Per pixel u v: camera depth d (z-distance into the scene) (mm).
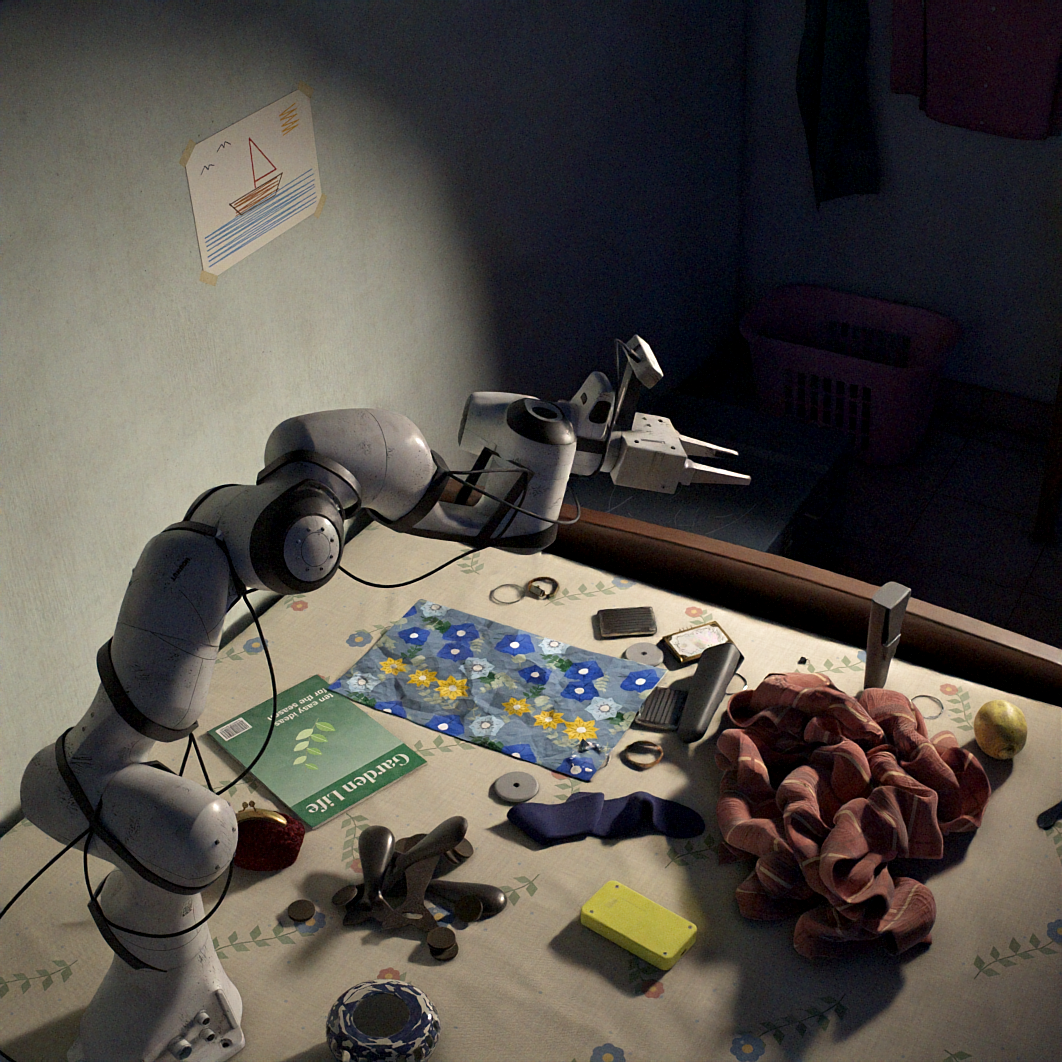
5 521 1959
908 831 1869
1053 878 1858
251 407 2372
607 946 1804
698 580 2452
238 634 2496
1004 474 3673
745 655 2277
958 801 1920
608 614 2357
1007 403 3825
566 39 2927
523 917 1848
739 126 3808
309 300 2431
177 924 1572
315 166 2346
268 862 1912
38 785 1520
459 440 1908
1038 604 3217
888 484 3648
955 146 3565
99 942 1817
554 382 3269
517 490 1811
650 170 3415
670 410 3330
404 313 2687
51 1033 1691
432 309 2764
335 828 1989
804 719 2043
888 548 3417
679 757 2090
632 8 3134
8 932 1828
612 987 1752
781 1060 1656
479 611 2390
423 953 1799
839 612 2336
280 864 1917
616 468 1940
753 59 3728
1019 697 2174
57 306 1943
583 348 3349
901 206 3722
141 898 1516
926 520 3510
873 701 2039
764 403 3803
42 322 1926
